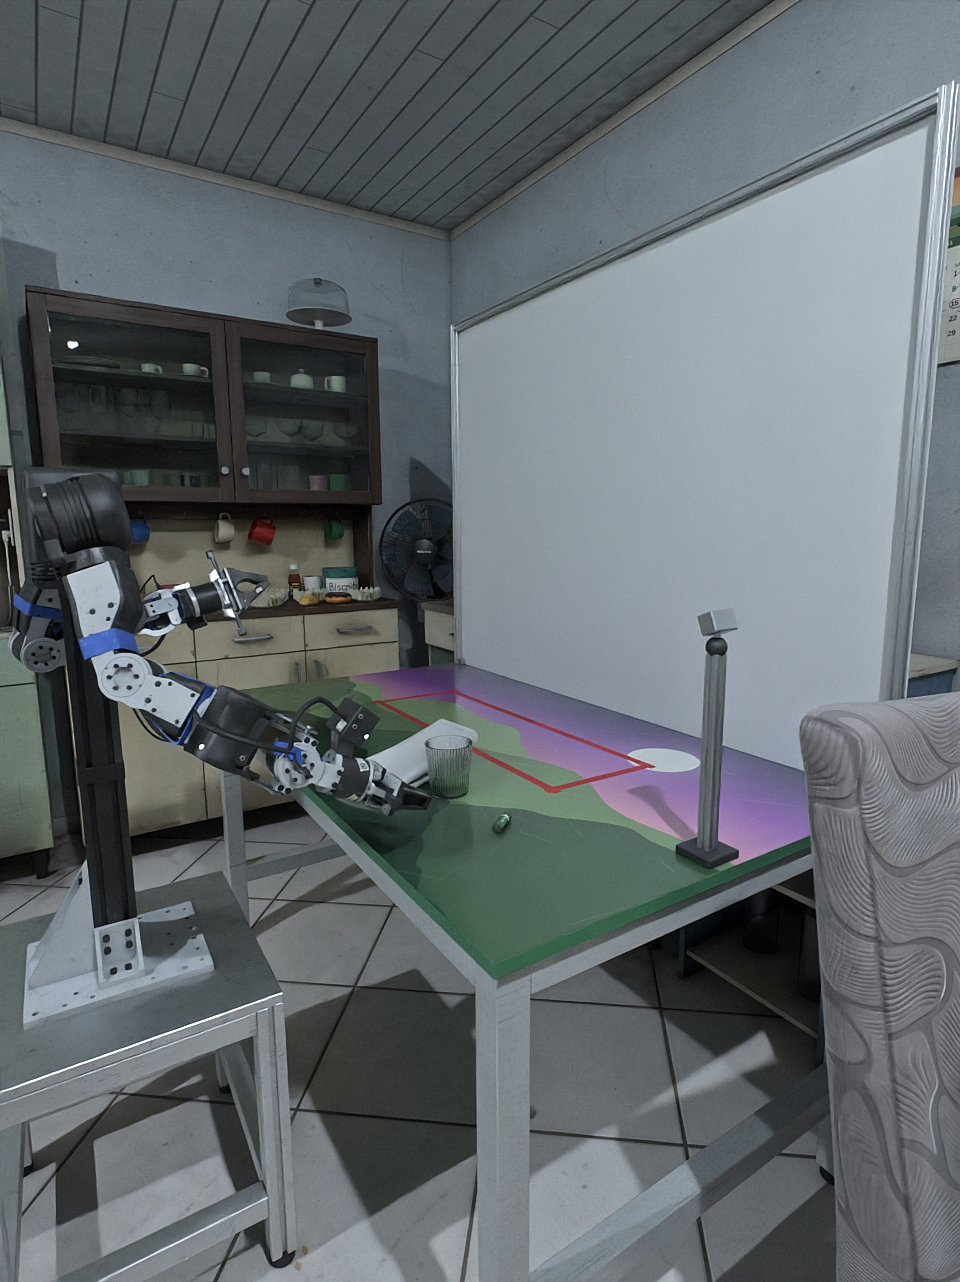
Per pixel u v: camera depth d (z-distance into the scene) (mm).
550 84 2144
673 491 1474
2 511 2429
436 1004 1715
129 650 865
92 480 862
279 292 2846
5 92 2173
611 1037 1602
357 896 2217
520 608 1985
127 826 1077
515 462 1942
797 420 1223
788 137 1807
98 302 2251
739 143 1927
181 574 2762
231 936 1187
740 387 1314
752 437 1302
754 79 1873
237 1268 1106
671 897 860
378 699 1815
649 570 1552
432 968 1854
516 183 2763
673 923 885
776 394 1253
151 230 2574
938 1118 668
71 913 1052
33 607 1102
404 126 2366
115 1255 992
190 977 1079
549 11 1840
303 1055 1551
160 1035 957
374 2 1806
